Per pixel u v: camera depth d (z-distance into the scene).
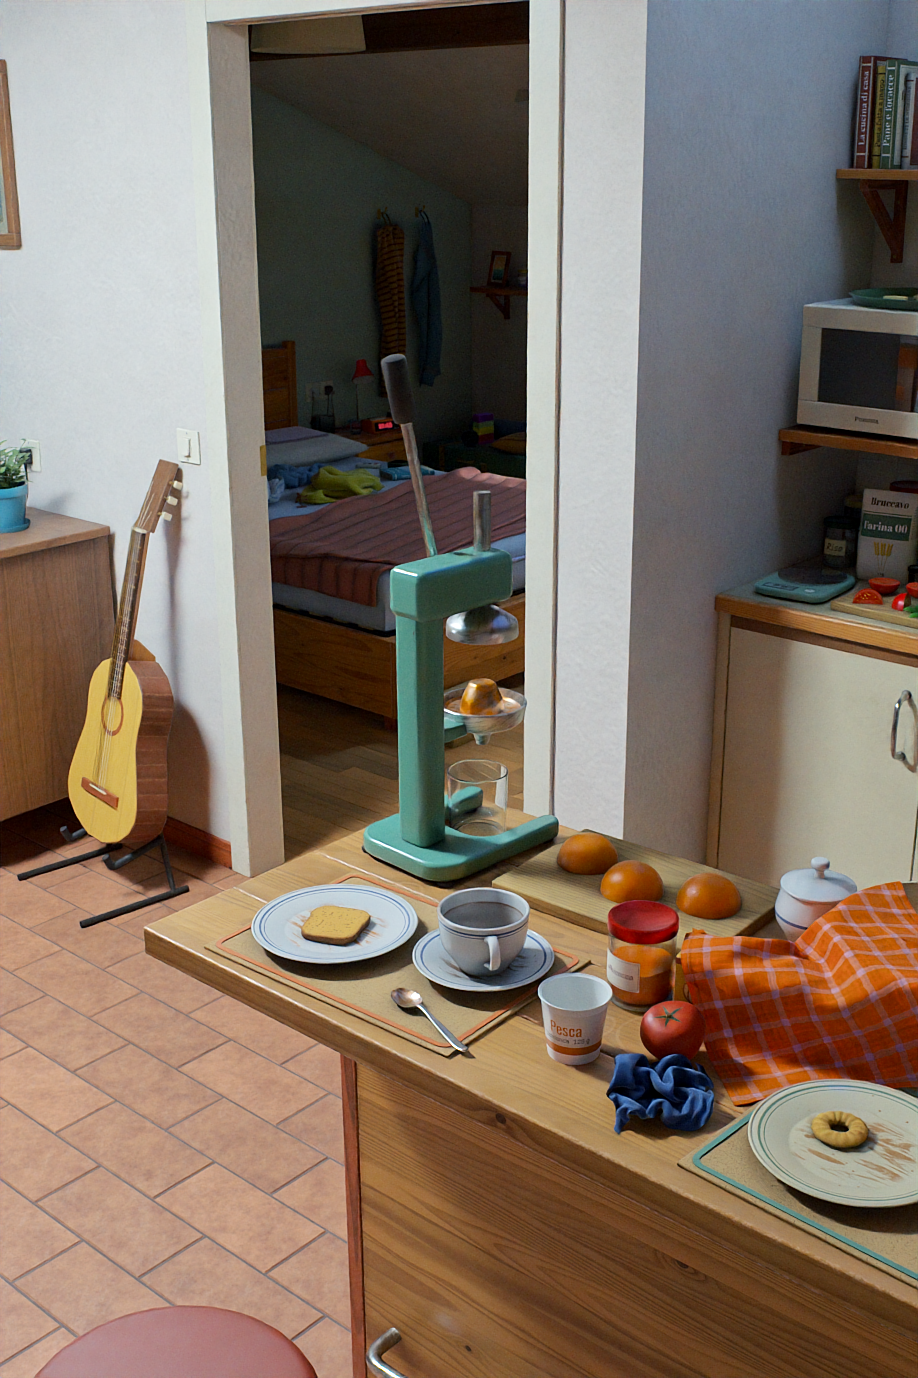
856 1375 1.624
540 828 1.992
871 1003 1.480
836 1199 1.292
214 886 3.958
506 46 5.359
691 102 2.778
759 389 3.166
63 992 3.454
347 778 4.627
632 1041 1.567
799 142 3.083
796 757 3.192
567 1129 1.426
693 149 2.814
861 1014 1.484
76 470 4.073
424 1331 2.118
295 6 3.138
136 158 3.602
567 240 2.857
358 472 5.999
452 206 7.554
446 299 7.666
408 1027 1.588
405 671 1.873
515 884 1.865
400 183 7.255
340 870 1.944
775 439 3.257
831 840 3.185
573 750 3.165
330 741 4.916
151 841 3.887
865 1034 1.499
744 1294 1.702
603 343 2.862
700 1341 1.767
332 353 7.165
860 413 3.131
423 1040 1.564
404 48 5.078
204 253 3.511
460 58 5.589
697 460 3.046
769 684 3.191
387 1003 1.633
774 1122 1.404
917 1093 1.465
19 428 4.202
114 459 3.950
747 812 3.309
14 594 3.837
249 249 3.551
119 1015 3.361
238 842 3.991
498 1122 1.473
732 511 3.187
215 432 3.642
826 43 3.082
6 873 4.028
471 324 7.845
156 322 3.702
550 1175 1.865
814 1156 1.363
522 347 7.669
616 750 3.089
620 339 2.835
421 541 5.222
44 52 3.731
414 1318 2.126
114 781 3.838
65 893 3.917
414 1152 2.030
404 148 6.933
